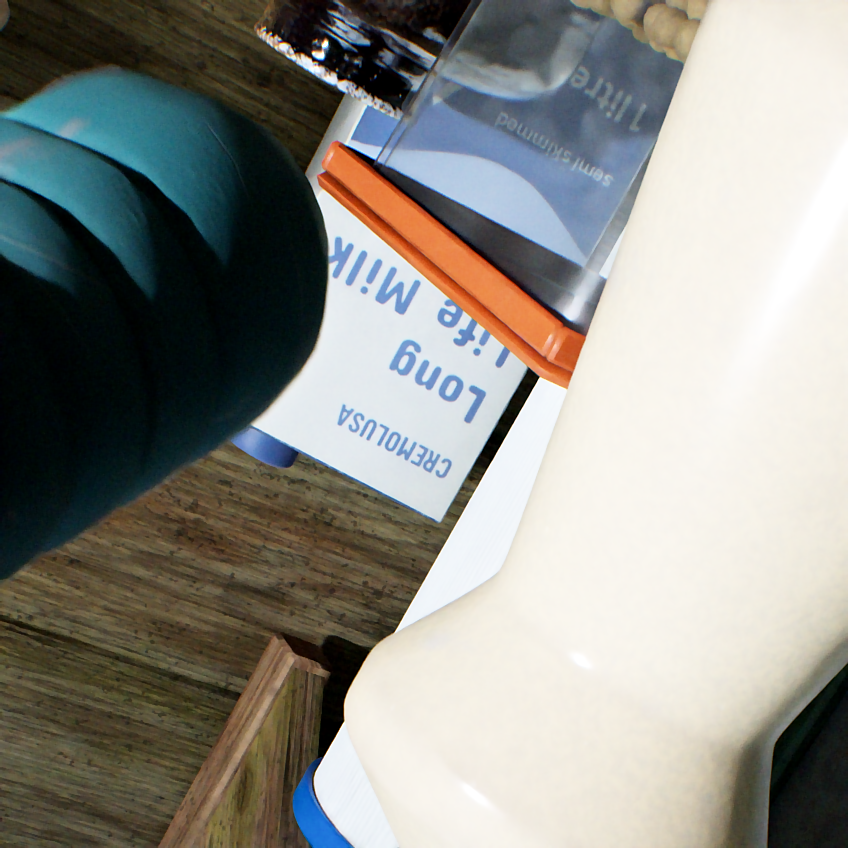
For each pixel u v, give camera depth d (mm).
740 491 256
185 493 871
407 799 275
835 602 266
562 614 273
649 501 262
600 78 668
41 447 77
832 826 979
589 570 269
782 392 250
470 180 677
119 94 86
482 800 270
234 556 900
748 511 257
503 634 279
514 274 547
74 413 78
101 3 747
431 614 296
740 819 283
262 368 87
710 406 254
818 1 241
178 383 82
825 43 238
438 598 707
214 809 908
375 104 565
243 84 785
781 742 1006
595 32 569
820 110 239
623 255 269
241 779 897
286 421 705
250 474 878
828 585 263
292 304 86
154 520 874
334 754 739
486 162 675
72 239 78
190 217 82
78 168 80
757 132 245
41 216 78
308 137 807
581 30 555
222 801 906
